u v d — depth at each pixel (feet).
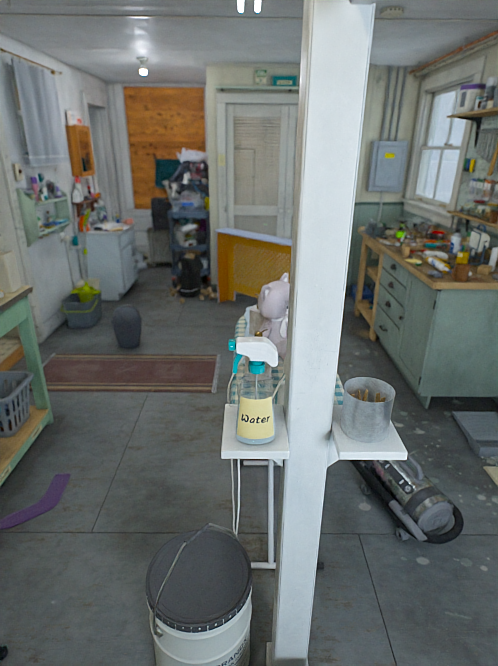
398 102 14.240
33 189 11.736
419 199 14.439
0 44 10.372
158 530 6.375
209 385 10.253
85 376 10.596
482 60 10.304
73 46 11.645
